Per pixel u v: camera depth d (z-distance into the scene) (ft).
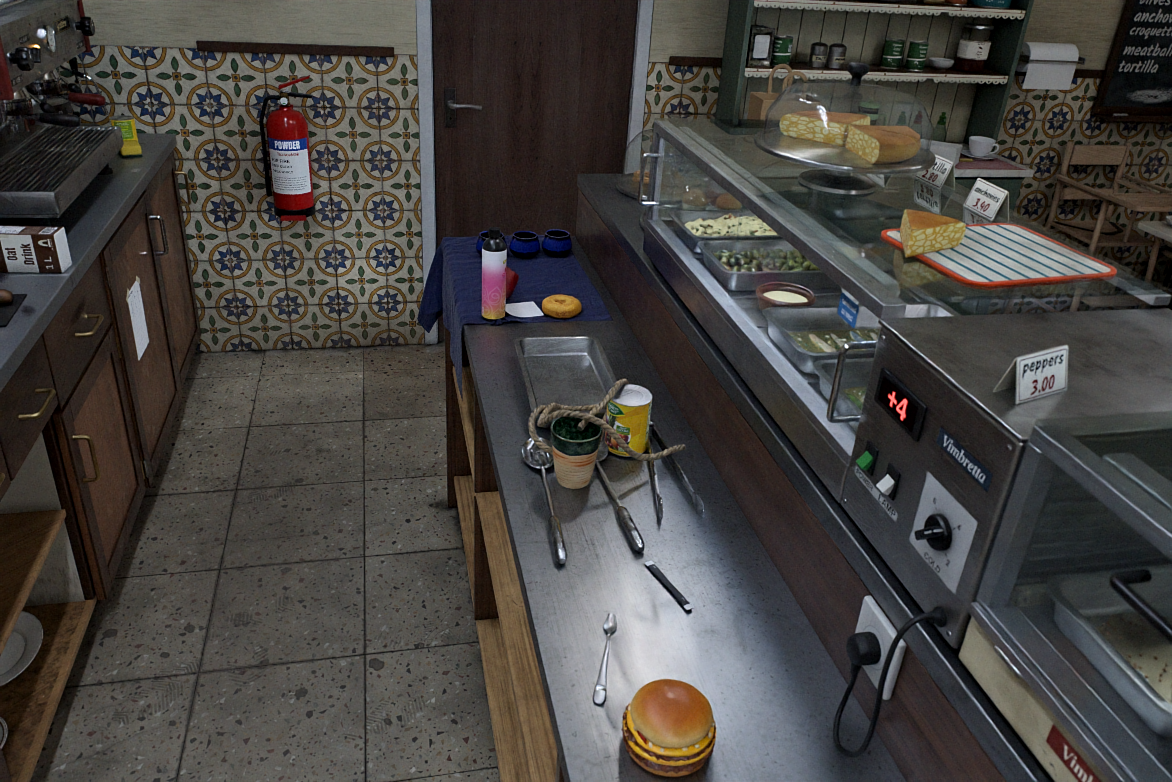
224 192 11.471
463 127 11.790
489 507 6.833
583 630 3.936
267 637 7.814
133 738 6.821
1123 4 12.939
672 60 11.881
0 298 6.357
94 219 8.136
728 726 3.521
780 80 12.280
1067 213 14.397
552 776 4.773
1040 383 2.889
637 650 3.850
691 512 4.754
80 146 8.643
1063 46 12.627
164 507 9.322
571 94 11.893
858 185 4.676
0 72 6.861
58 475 6.950
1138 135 14.010
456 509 9.602
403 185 11.918
